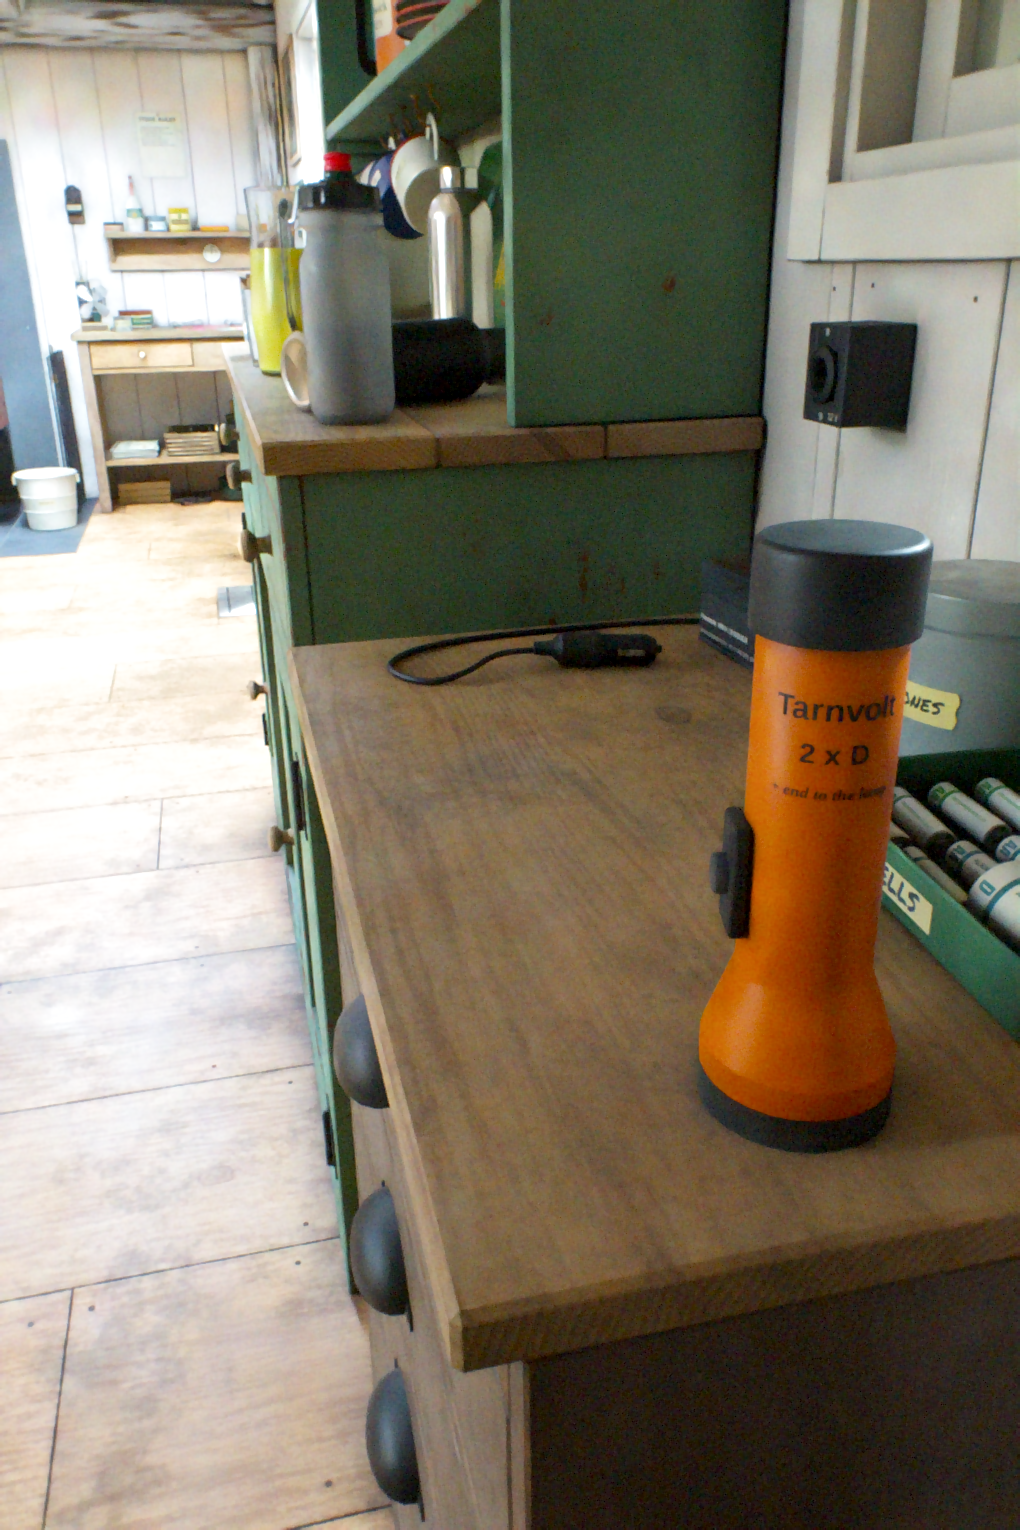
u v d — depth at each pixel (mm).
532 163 900
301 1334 1226
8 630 3632
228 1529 1041
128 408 5615
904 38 816
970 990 444
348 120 1727
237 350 1913
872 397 795
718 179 936
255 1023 1728
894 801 569
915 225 754
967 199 701
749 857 357
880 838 346
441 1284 328
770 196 950
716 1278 331
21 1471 1095
